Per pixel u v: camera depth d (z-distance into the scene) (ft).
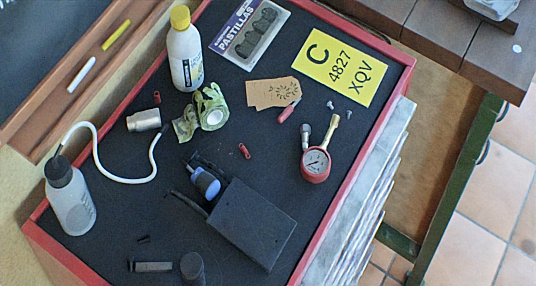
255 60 3.962
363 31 4.070
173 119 3.748
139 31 3.515
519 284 6.443
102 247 3.343
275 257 3.276
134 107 3.791
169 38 3.594
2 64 2.973
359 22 4.364
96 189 3.515
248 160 3.610
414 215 5.749
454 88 4.445
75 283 3.407
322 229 3.379
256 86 3.860
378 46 4.008
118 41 3.513
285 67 3.944
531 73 3.980
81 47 3.415
